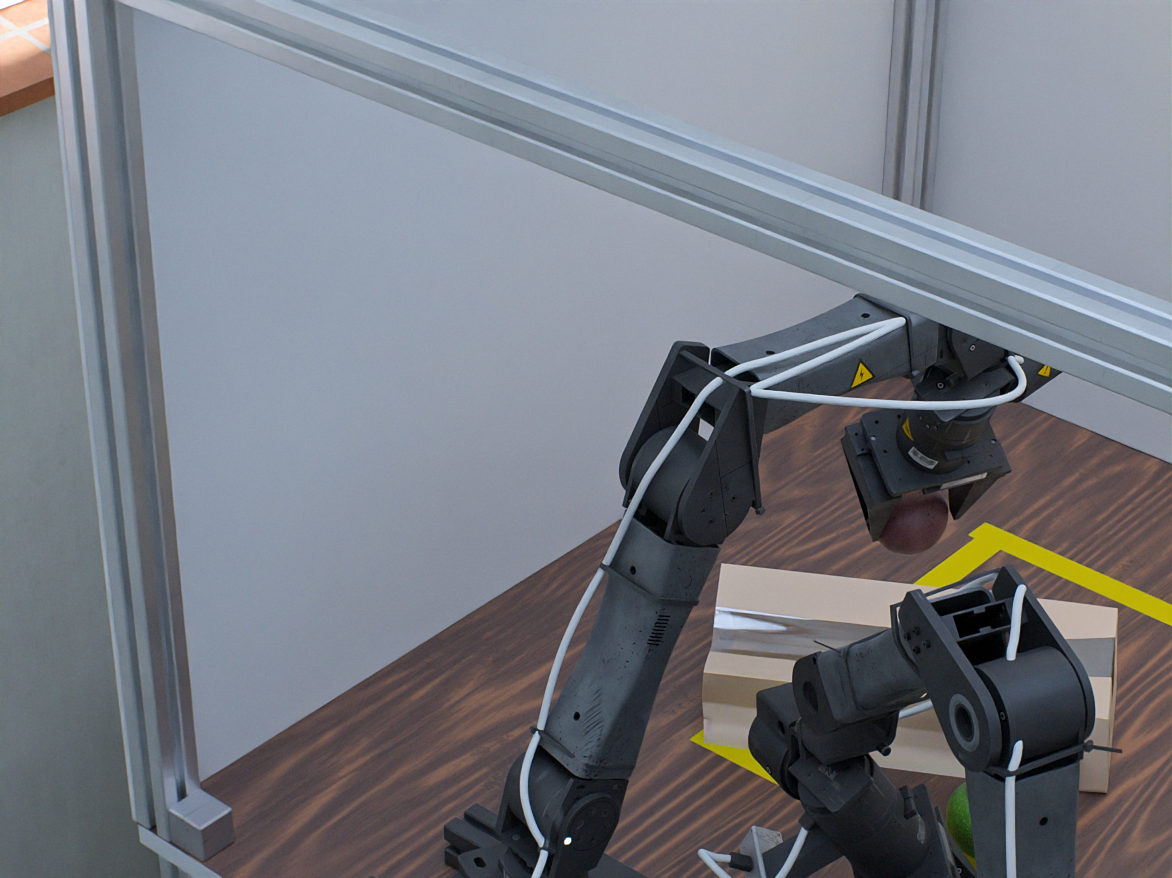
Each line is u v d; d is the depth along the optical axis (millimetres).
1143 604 2533
